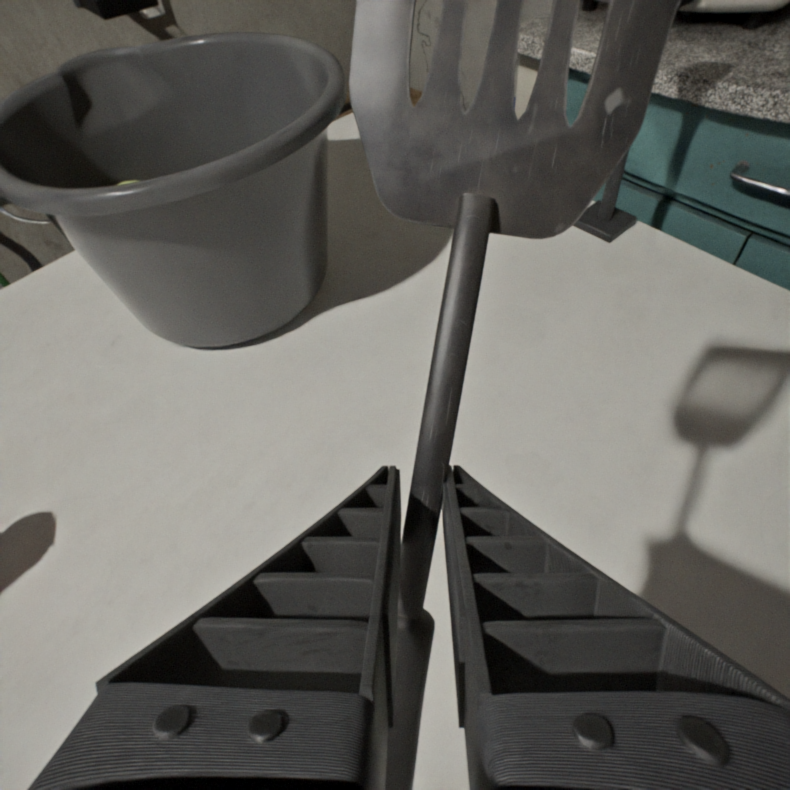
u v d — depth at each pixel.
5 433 0.575
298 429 0.548
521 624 0.082
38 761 0.385
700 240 0.833
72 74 0.586
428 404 0.137
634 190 0.869
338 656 0.085
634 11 0.124
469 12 1.455
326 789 0.059
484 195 0.137
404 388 0.570
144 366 0.621
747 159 0.716
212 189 0.416
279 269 0.551
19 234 1.345
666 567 0.432
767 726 0.064
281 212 0.502
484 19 1.435
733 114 0.699
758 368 0.549
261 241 0.508
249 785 0.059
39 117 0.551
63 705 0.403
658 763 0.059
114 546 0.482
